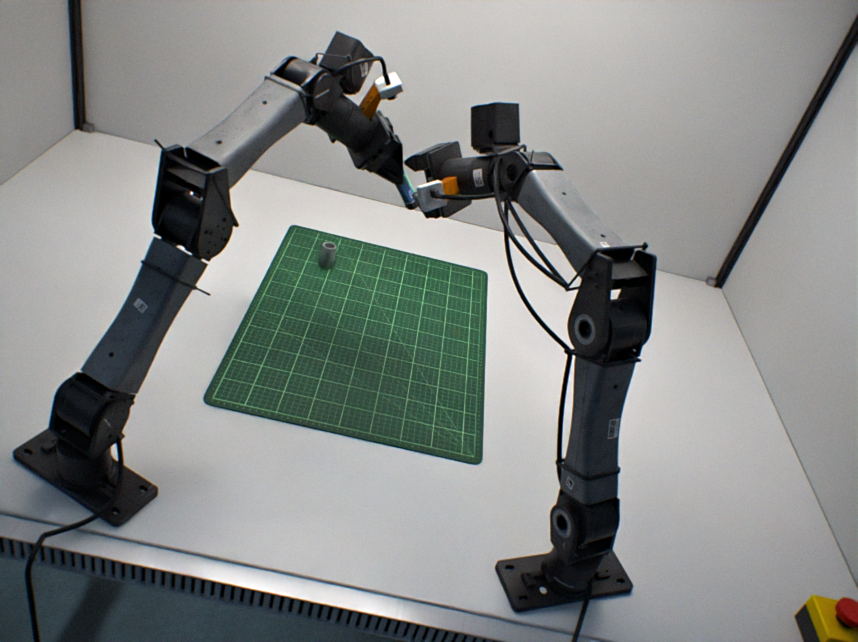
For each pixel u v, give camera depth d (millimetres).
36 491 957
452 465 1163
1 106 1440
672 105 1636
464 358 1388
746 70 1582
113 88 1716
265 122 950
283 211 1677
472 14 1562
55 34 1576
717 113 1638
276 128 965
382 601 947
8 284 1266
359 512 1048
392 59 1628
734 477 1295
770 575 1131
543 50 1592
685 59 1579
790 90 1598
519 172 990
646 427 1351
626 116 1658
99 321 1244
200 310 1328
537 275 1708
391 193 1811
